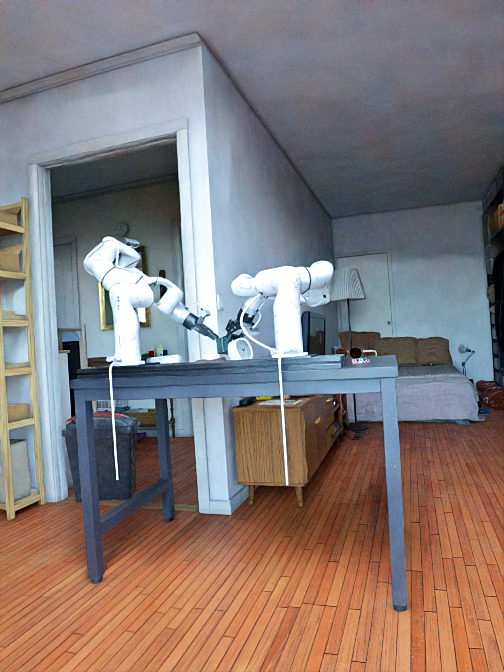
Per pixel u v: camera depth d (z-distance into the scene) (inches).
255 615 60.46
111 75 106.61
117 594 67.54
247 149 126.83
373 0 90.88
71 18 90.26
